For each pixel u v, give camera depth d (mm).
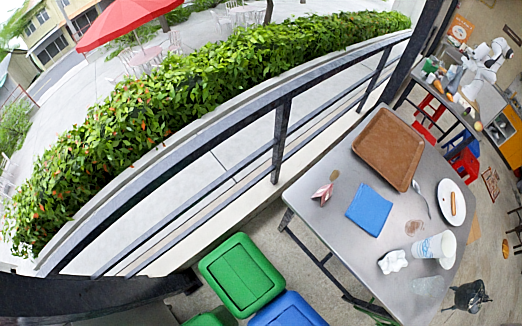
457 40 1510
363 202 563
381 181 609
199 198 651
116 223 1292
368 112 1582
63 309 192
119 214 389
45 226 1082
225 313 900
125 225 1286
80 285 297
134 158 1520
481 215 1118
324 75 593
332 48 2323
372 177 619
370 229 521
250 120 510
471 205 520
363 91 1956
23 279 133
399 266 435
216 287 719
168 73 1551
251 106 505
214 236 1045
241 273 741
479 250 948
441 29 1609
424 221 522
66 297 225
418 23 643
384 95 1233
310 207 579
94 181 1386
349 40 2440
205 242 1029
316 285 1070
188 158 445
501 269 728
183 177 1482
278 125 680
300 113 1774
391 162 643
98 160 1273
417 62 2137
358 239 520
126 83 1460
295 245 1209
